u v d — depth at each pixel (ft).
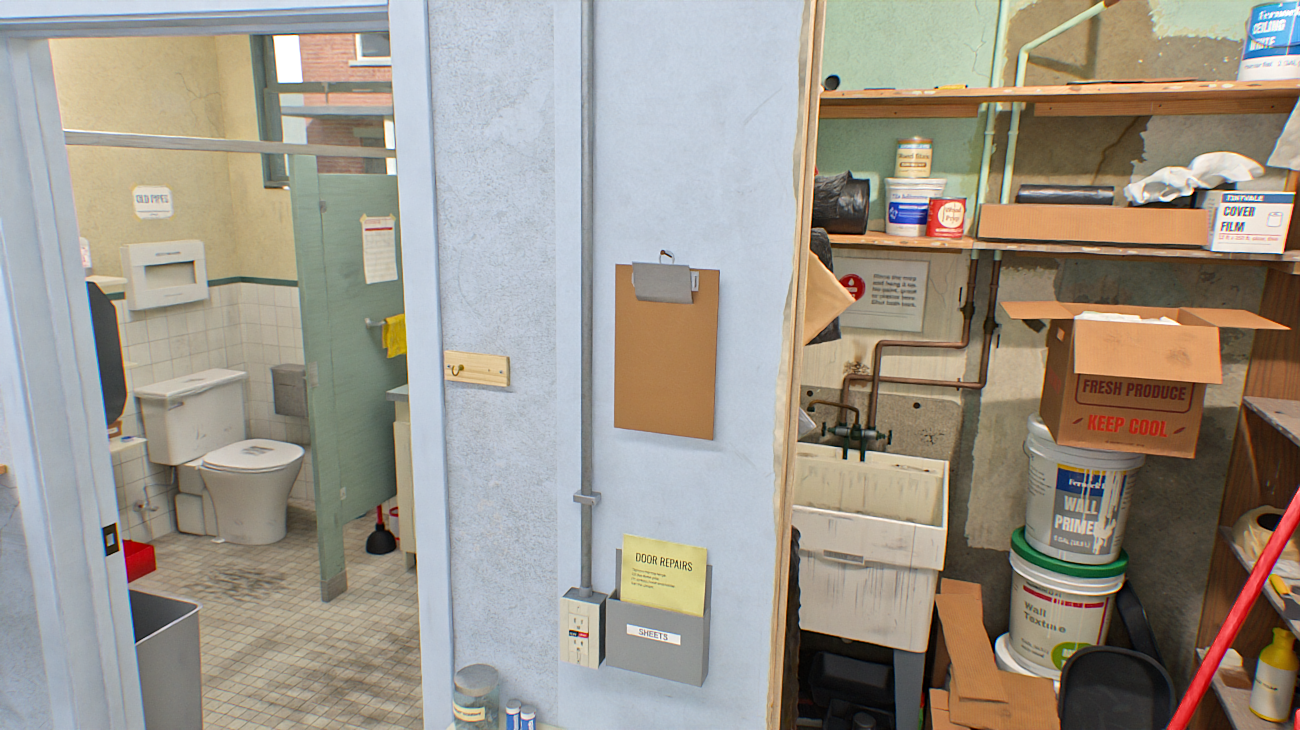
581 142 3.969
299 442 15.039
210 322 14.185
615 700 4.689
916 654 8.122
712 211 3.904
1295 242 8.053
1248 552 8.126
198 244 13.601
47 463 5.922
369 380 12.080
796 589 5.791
